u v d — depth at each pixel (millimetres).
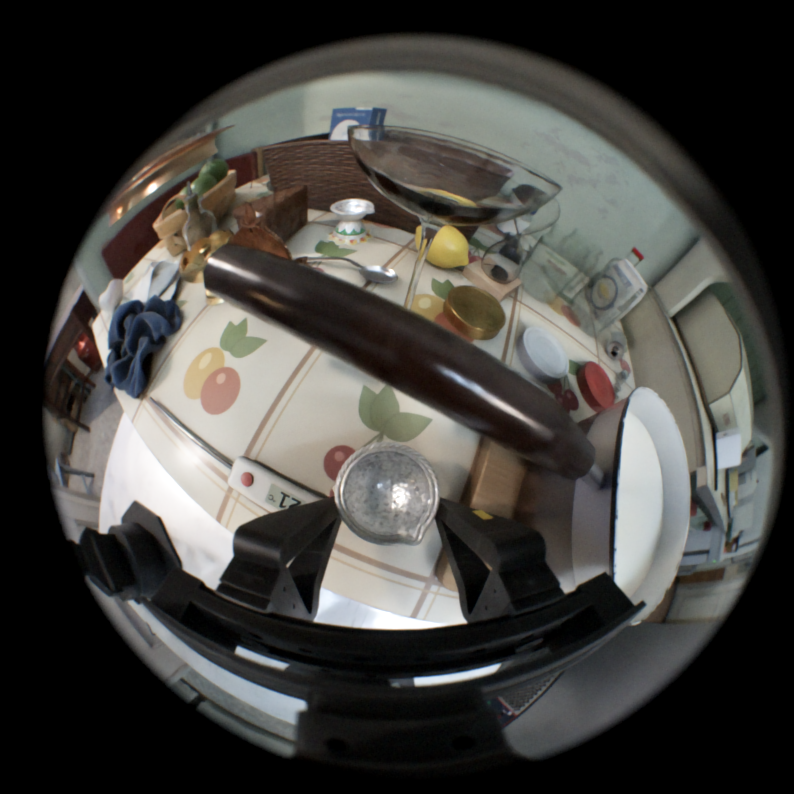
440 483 166
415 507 123
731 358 114
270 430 151
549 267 348
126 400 109
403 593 130
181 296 165
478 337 221
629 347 384
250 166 293
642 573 90
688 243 153
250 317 178
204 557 195
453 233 211
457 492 166
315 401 167
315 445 155
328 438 159
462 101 154
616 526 65
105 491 125
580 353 267
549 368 217
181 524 199
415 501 125
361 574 130
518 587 52
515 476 161
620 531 99
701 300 181
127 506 152
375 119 186
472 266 251
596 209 265
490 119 182
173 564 158
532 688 353
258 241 108
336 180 209
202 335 159
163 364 137
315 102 152
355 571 130
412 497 127
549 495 119
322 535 99
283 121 190
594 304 321
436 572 138
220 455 133
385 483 132
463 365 51
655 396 114
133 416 109
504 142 226
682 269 201
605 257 347
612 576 58
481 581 83
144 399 119
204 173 117
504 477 159
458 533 93
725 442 137
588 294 336
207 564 192
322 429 161
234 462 125
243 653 138
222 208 207
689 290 192
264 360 168
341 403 171
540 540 64
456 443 180
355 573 129
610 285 276
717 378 152
